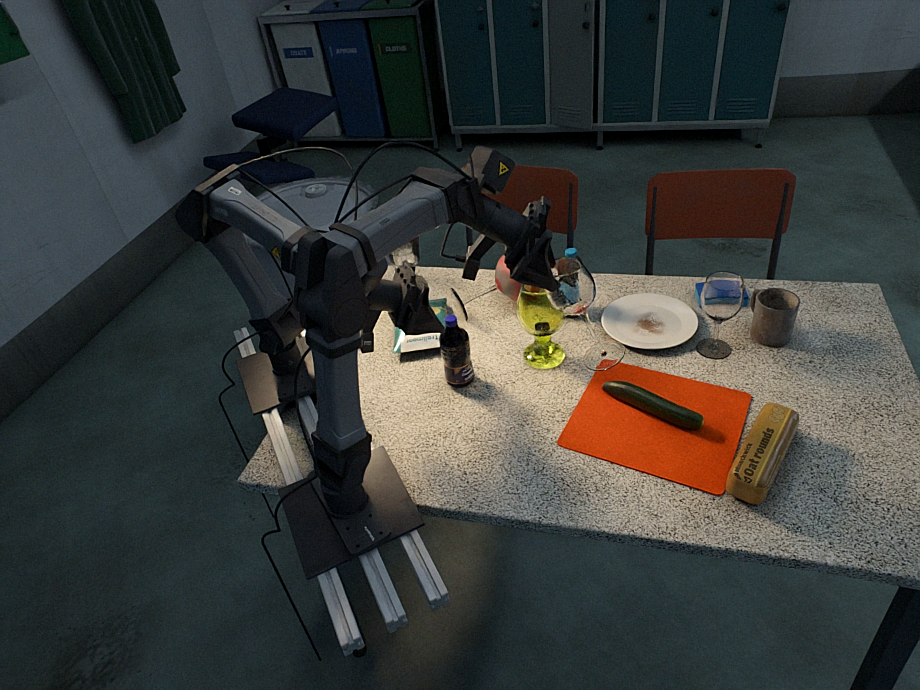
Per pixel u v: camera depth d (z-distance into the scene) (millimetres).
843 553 991
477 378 1381
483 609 1770
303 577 1907
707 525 1051
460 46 3783
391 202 941
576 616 1727
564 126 3924
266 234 1140
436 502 1142
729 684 1562
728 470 1126
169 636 1812
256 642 1769
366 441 1031
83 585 1972
